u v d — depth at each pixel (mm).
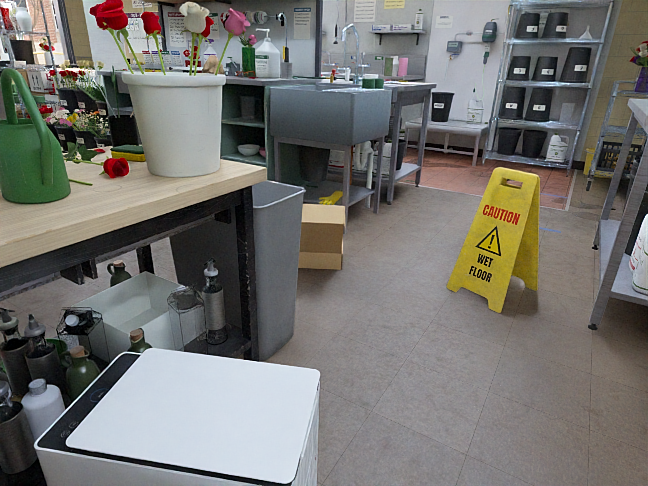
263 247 1370
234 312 1548
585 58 4165
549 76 4359
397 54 5400
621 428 1330
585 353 1677
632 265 1900
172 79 941
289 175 3166
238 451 665
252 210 1221
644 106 1842
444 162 4931
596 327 1830
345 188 2655
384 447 1238
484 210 1994
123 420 715
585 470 1186
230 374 827
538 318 1903
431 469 1175
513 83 4423
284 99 2649
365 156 3033
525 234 2022
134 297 1448
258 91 3297
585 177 4443
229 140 3147
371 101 2612
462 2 4820
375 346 1680
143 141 1044
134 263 2292
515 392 1464
